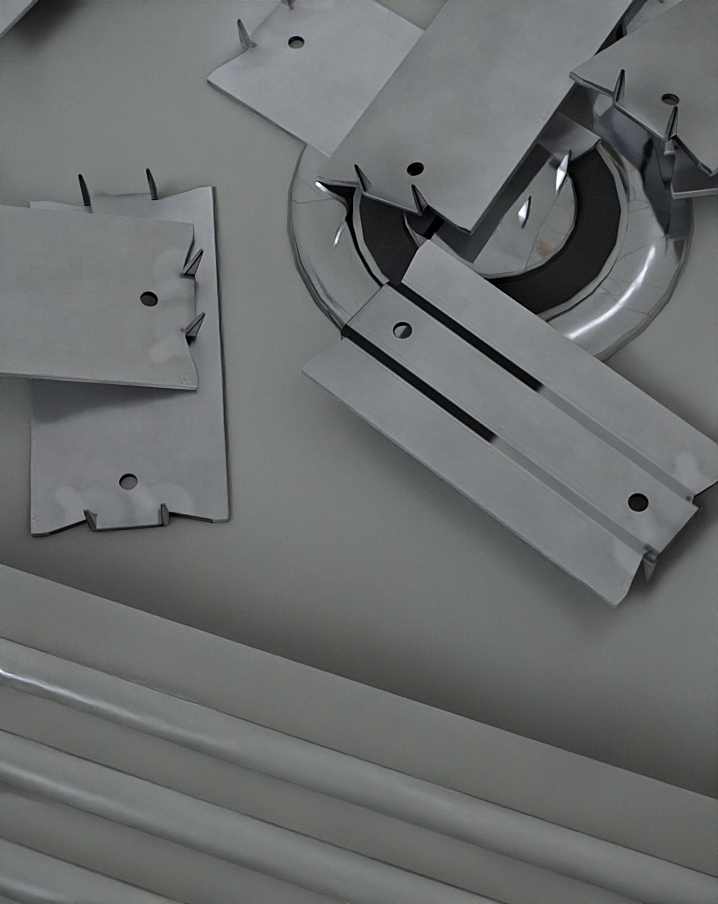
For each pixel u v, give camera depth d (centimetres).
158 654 32.3
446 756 31.2
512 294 40.9
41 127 43.2
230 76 43.4
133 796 27.9
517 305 39.5
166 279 40.8
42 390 40.2
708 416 39.6
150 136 43.0
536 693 37.3
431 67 42.9
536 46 42.5
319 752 29.8
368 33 43.8
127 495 39.1
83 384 40.2
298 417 39.9
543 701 37.2
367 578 38.4
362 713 31.9
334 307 40.8
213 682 31.8
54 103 43.4
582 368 38.9
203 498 39.0
